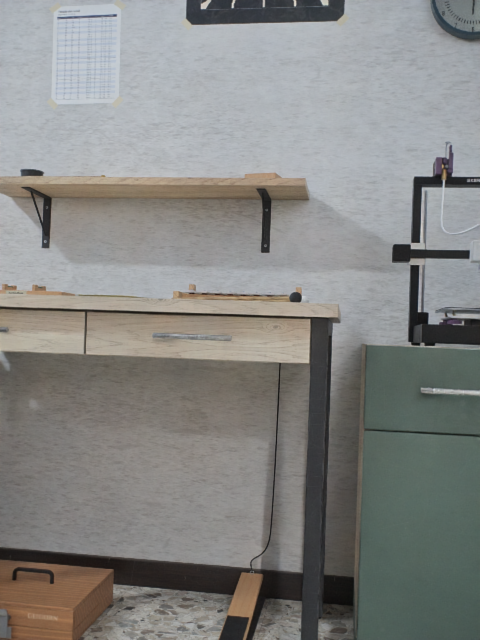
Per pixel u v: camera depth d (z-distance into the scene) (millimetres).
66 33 2151
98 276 2115
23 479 2130
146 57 2114
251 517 2029
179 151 2091
